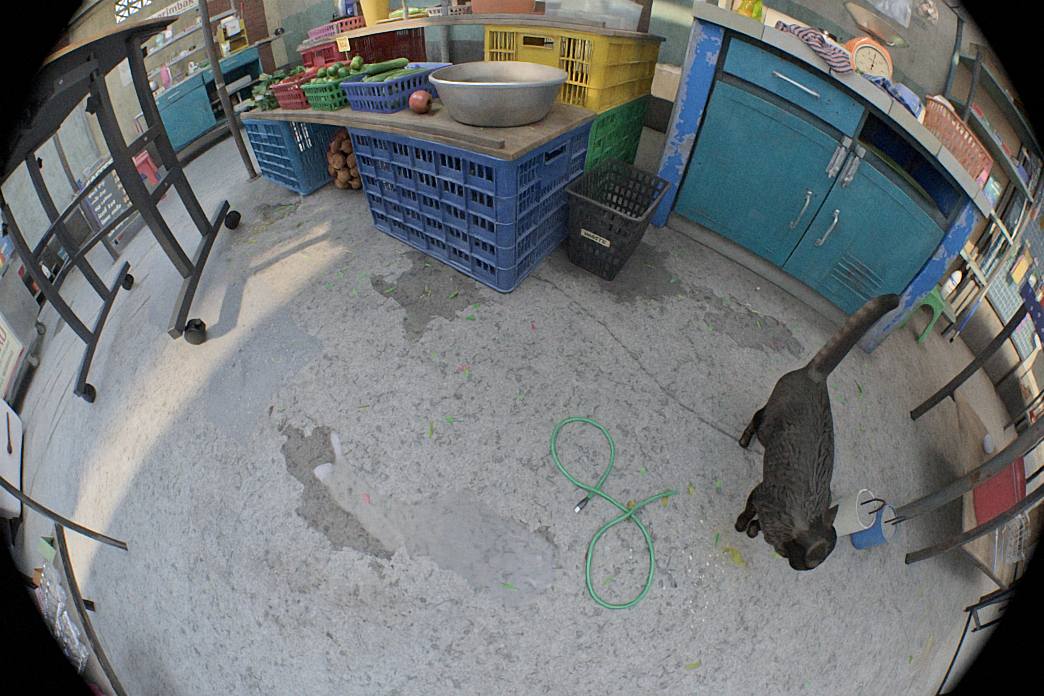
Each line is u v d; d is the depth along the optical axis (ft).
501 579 1.702
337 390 2.375
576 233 2.917
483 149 1.963
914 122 1.012
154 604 0.987
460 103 1.968
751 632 1.371
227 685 0.839
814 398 1.521
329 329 2.708
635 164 4.778
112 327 2.582
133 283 3.124
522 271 3.038
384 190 2.957
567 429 2.291
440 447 2.178
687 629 1.464
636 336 2.778
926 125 1.050
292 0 6.797
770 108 2.053
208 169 5.512
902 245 1.835
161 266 3.307
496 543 1.832
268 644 1.198
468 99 1.911
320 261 3.227
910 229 1.674
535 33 2.258
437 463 2.112
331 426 2.203
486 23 2.334
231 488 1.811
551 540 1.853
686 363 2.636
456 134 1.986
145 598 0.971
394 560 1.719
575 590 1.667
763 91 2.013
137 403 2.036
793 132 2.060
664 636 1.454
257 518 1.727
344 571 1.632
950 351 2.934
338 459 2.067
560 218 3.164
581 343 2.716
